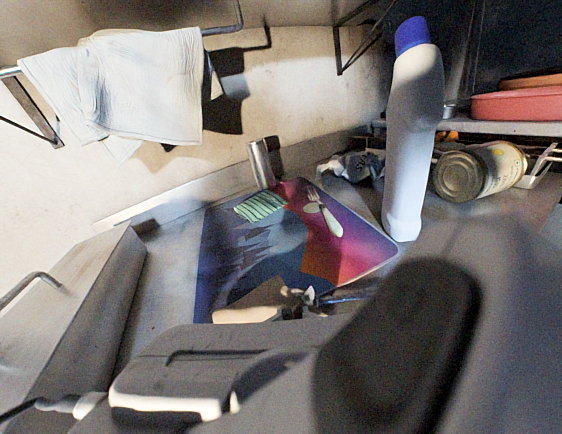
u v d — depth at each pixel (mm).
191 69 293
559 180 289
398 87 178
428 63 150
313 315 150
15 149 319
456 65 864
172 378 73
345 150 730
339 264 261
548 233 374
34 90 300
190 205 548
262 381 69
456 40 785
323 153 689
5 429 89
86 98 231
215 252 350
